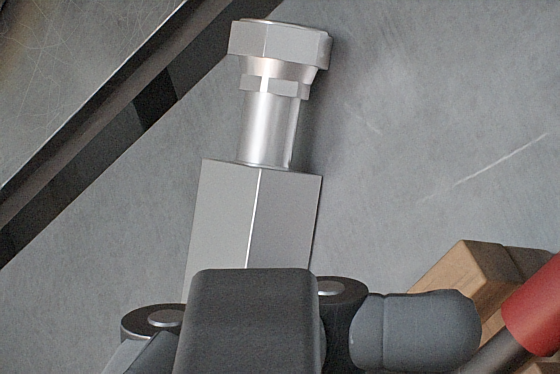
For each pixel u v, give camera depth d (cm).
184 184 50.6
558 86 39.8
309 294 15.4
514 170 40.6
